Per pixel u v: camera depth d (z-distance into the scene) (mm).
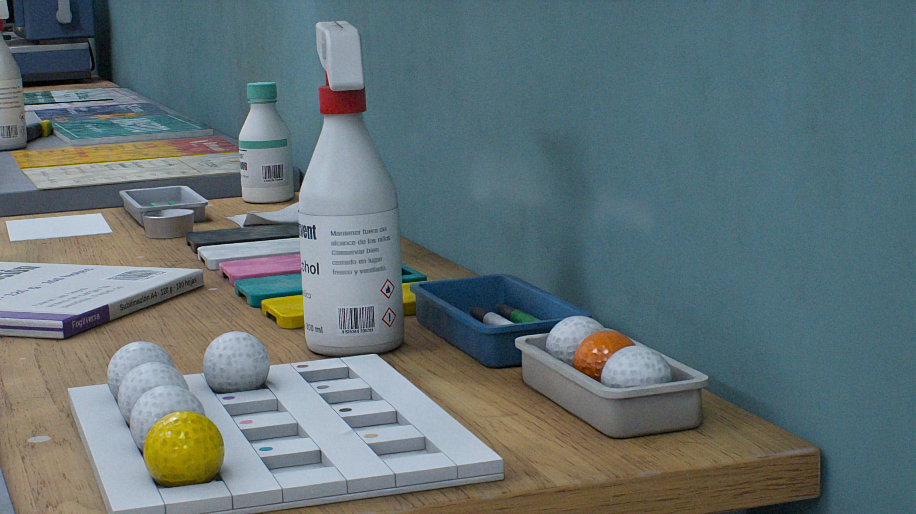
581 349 1040
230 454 941
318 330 1205
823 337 945
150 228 1759
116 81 3800
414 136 1654
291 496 880
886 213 872
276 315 1319
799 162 952
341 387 1075
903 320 867
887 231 873
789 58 951
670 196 1116
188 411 902
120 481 900
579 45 1238
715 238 1060
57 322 1300
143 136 2524
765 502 944
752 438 971
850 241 908
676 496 925
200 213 1848
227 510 871
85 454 995
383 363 1133
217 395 1069
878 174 876
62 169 2196
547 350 1087
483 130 1458
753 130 999
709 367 1085
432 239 1630
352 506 881
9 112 2454
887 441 892
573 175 1273
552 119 1303
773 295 995
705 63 1050
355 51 1165
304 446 950
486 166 1460
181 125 2628
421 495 894
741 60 1005
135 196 1970
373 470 901
